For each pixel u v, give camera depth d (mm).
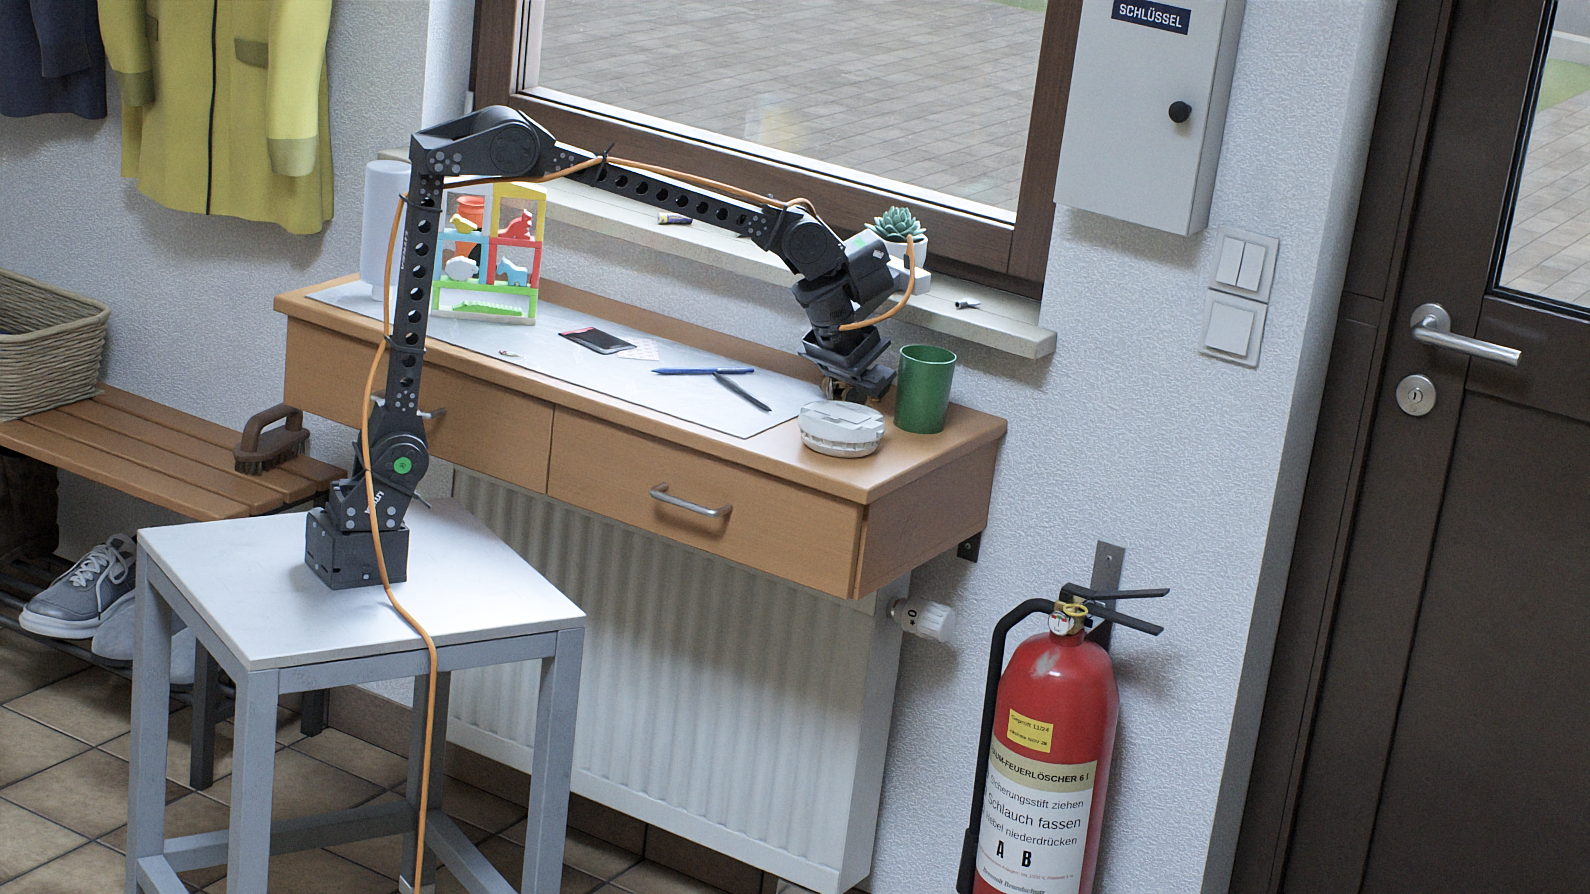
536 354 3475
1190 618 3405
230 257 4111
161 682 3306
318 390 3595
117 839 3822
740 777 3679
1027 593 3520
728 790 3701
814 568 3246
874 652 3531
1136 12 3176
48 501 4349
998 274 3546
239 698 2995
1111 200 3250
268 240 4063
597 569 3723
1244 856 3571
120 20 3902
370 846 3891
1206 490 3351
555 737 3218
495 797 4077
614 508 3383
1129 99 3207
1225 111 3213
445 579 3227
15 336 4011
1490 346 3191
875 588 3282
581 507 3410
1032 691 3351
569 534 3740
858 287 3292
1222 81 3178
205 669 3916
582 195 3743
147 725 3317
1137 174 3225
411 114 3864
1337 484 3378
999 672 3449
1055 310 3402
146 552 3236
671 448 3315
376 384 3539
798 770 3625
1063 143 3266
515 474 3453
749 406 3385
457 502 3462
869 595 3498
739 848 3707
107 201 4219
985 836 3465
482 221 3698
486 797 4073
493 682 3873
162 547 3214
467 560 3289
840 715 3572
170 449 4044
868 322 3308
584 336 3555
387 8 3841
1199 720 3433
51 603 4065
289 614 3079
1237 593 3363
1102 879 3564
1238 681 3391
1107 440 3407
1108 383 3387
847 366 3324
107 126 4181
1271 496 3308
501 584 3233
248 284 4105
